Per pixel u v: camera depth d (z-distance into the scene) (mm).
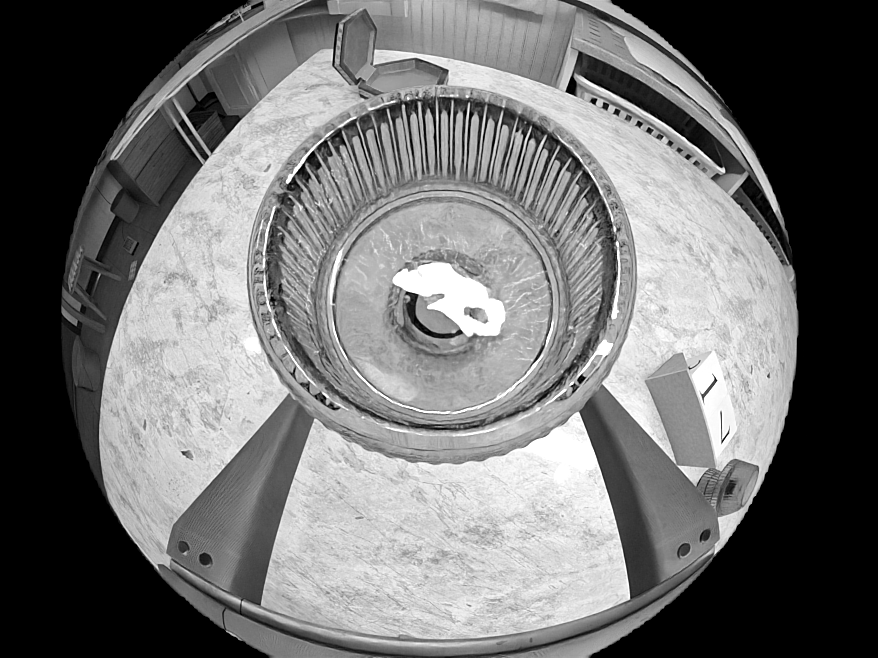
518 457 354
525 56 993
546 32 820
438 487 345
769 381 359
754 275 422
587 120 505
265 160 476
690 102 407
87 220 980
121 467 326
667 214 447
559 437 359
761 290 413
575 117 505
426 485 346
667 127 571
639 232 435
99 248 1271
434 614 295
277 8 631
